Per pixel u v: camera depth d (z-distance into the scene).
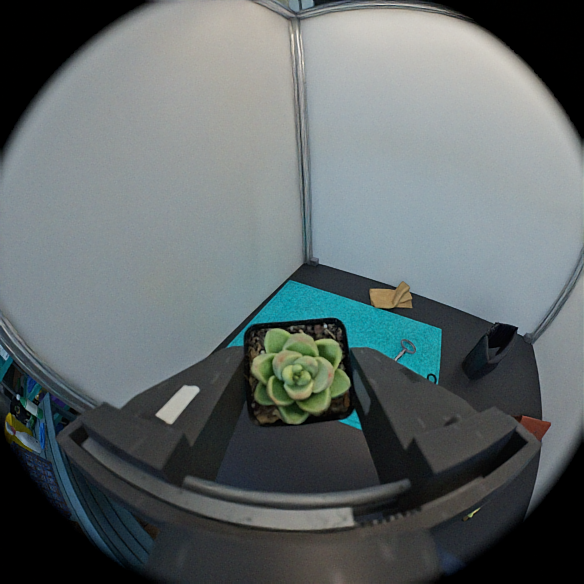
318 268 0.788
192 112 0.231
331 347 0.096
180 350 0.408
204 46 0.143
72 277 0.168
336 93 0.369
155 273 0.308
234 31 0.149
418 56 0.171
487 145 0.235
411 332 0.506
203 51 0.152
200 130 0.265
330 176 0.563
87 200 0.156
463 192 0.359
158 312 0.335
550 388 0.177
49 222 0.110
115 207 0.203
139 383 0.316
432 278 0.563
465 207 0.378
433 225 0.469
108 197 0.186
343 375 0.092
